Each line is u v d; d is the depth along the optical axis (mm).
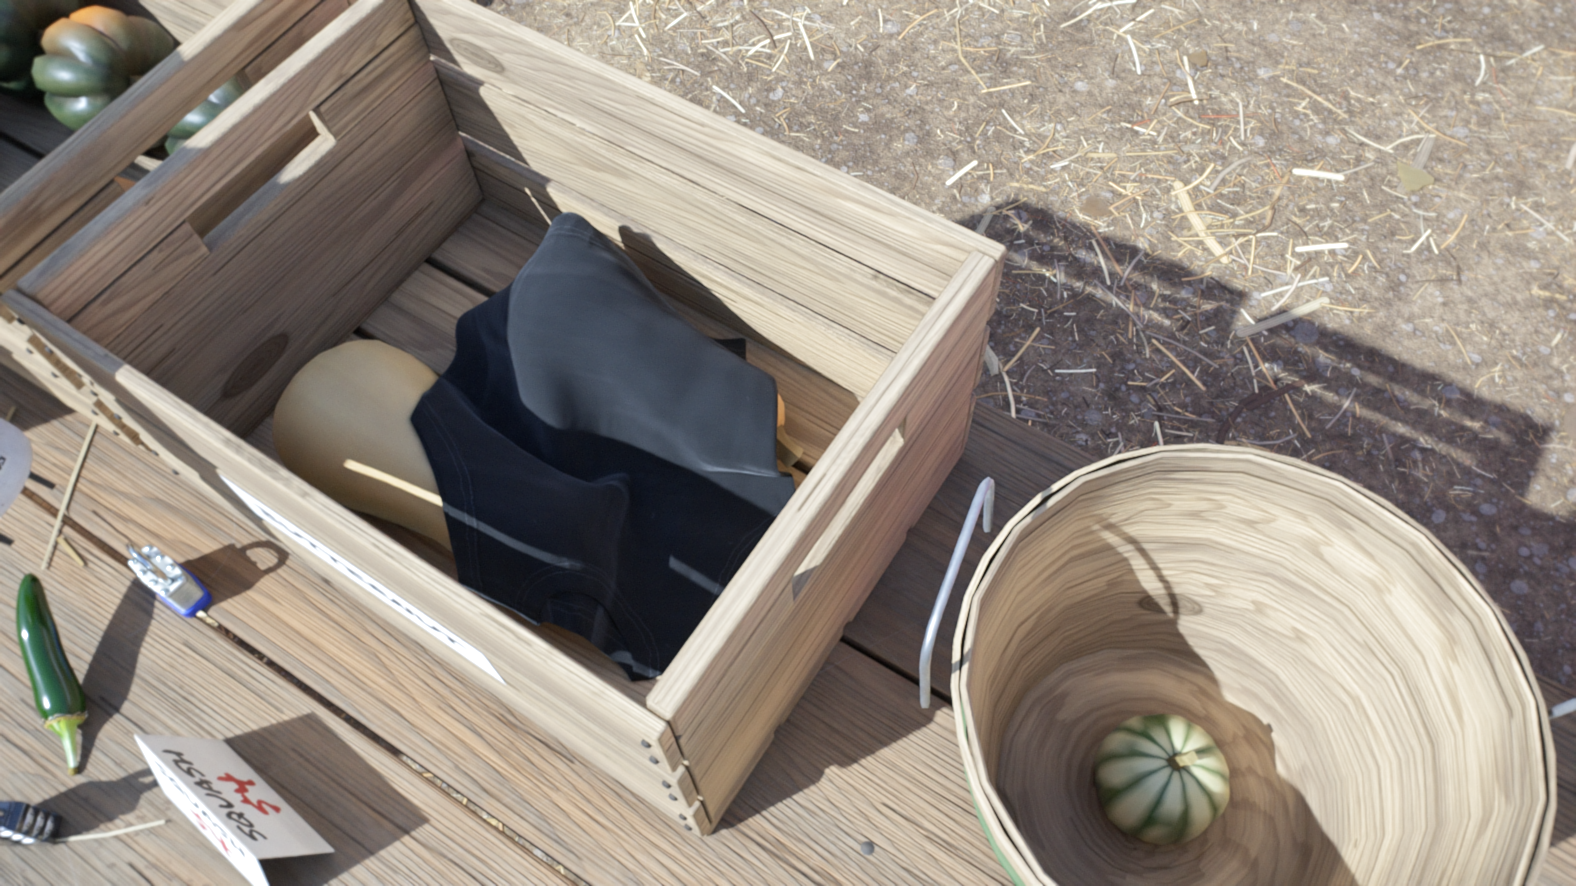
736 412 736
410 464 703
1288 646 660
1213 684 710
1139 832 638
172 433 636
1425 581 563
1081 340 1937
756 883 667
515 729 717
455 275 897
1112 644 719
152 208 663
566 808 692
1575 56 2232
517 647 515
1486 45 2255
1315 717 661
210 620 1735
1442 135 2141
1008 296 1988
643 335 744
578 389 762
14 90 953
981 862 668
